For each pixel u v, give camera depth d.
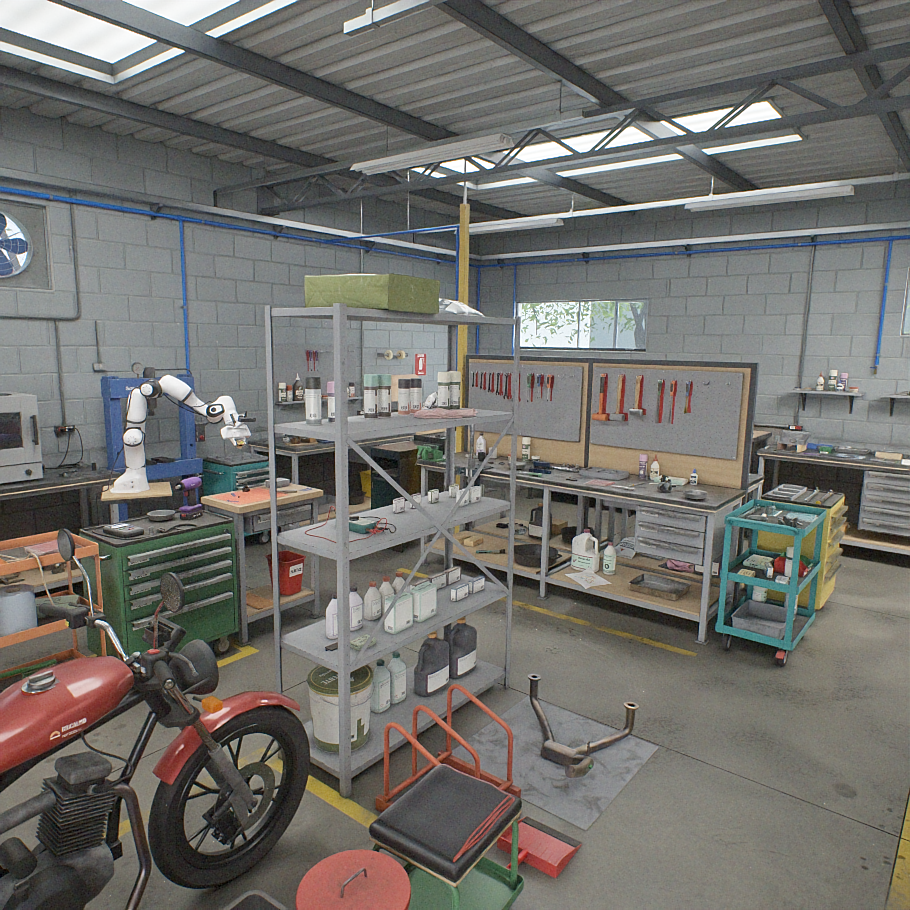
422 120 4.780
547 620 4.635
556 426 5.431
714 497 4.359
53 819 1.844
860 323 6.371
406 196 7.299
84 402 5.279
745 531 6.743
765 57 3.658
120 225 5.334
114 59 4.103
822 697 3.670
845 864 2.483
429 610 3.212
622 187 6.730
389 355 7.688
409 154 4.390
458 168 6.536
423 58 3.812
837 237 6.402
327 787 2.865
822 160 5.650
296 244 6.658
